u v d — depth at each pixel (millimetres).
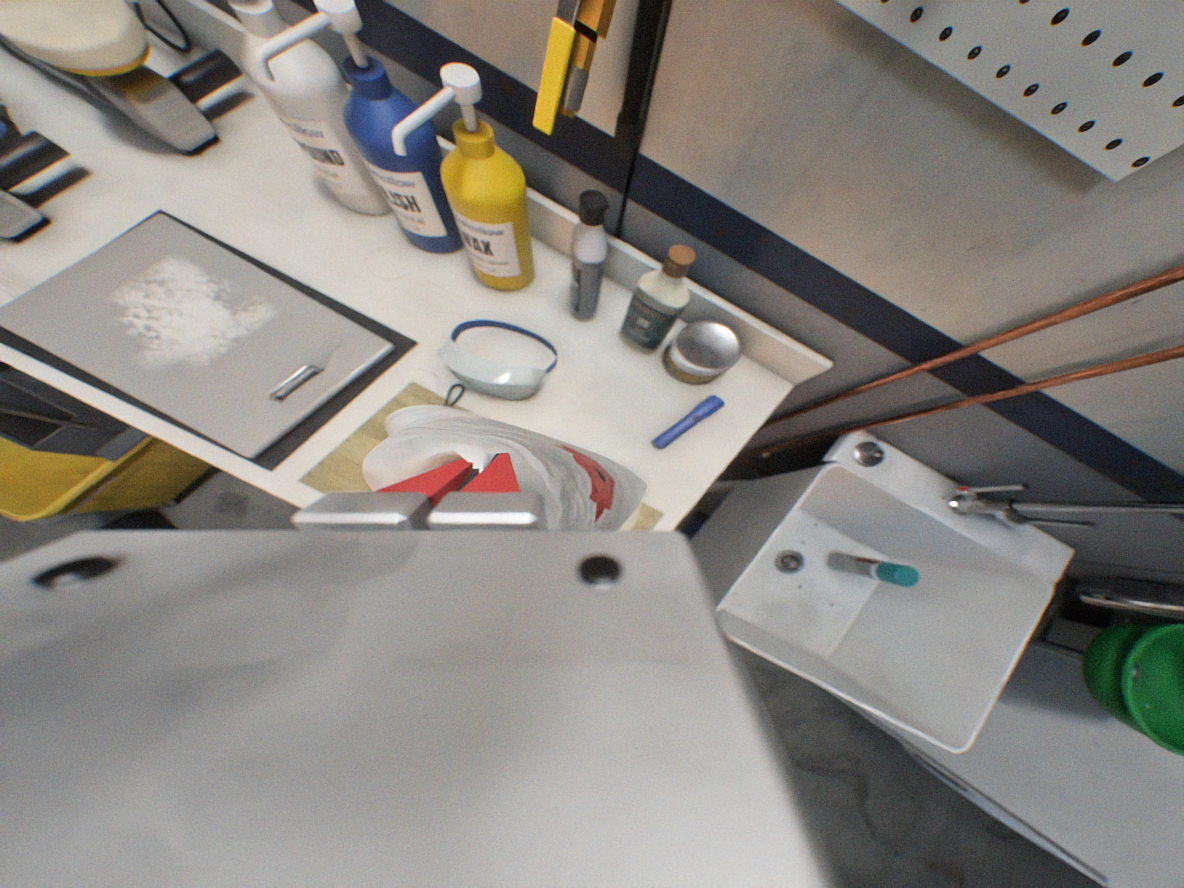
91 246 484
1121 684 582
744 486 905
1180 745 589
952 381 471
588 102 368
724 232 430
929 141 276
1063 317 317
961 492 612
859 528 880
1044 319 328
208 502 1245
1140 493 494
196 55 539
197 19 489
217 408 461
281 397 474
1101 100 214
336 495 66
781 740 1410
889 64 250
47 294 452
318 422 491
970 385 464
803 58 267
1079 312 308
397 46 411
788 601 918
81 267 461
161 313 467
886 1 218
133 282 467
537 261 572
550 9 312
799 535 947
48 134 496
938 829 1450
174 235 482
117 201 496
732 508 857
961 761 872
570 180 467
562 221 512
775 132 317
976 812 1482
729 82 300
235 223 515
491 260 484
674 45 295
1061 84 215
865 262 383
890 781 1449
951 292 370
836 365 546
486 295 552
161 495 1124
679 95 325
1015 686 895
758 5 254
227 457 473
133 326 460
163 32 537
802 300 467
